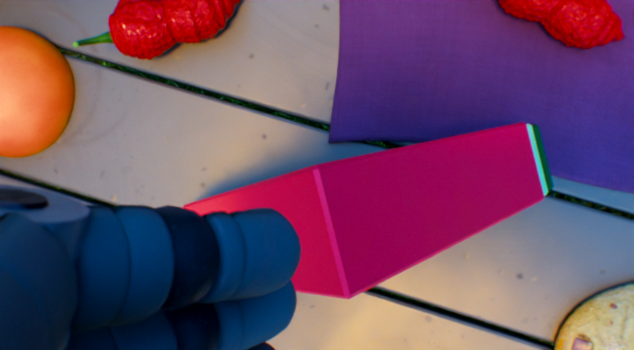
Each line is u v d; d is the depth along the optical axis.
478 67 0.319
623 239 0.314
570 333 0.310
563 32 0.294
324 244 0.163
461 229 0.211
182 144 0.339
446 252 0.324
